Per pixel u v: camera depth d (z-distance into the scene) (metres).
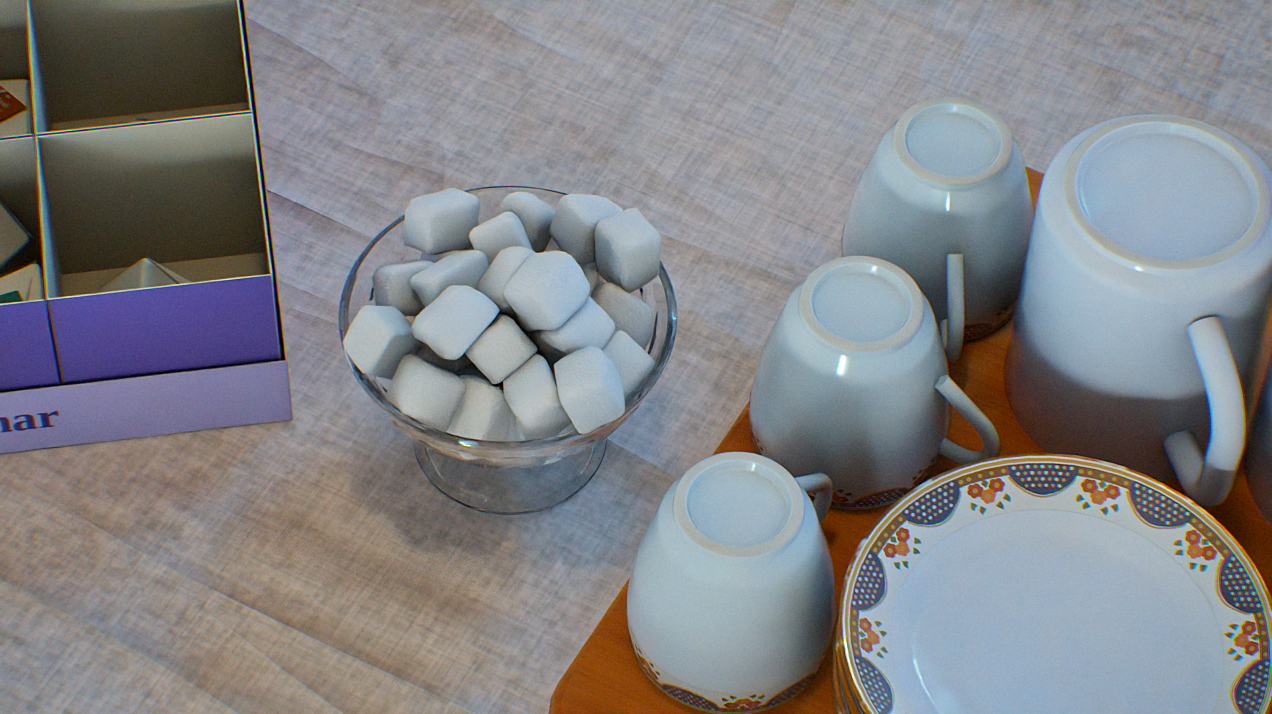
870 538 0.978
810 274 1.022
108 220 1.107
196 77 1.160
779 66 1.191
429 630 1.041
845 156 1.165
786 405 1.025
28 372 1.055
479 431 1.018
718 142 1.169
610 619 1.019
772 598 0.965
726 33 1.201
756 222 1.146
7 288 1.073
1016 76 1.190
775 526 0.966
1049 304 1.019
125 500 1.070
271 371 1.070
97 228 1.109
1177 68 1.193
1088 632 0.974
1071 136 1.172
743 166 1.162
